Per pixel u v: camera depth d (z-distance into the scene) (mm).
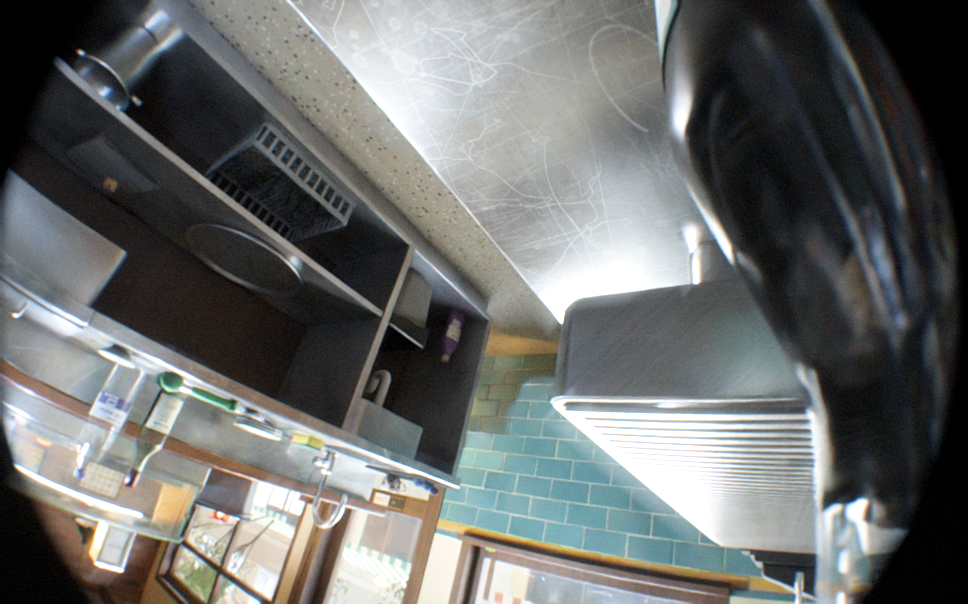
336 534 2832
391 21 150
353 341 1524
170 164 992
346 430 1322
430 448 1846
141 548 3655
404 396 2106
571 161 188
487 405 2579
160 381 965
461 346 2071
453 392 1943
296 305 1594
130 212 1257
